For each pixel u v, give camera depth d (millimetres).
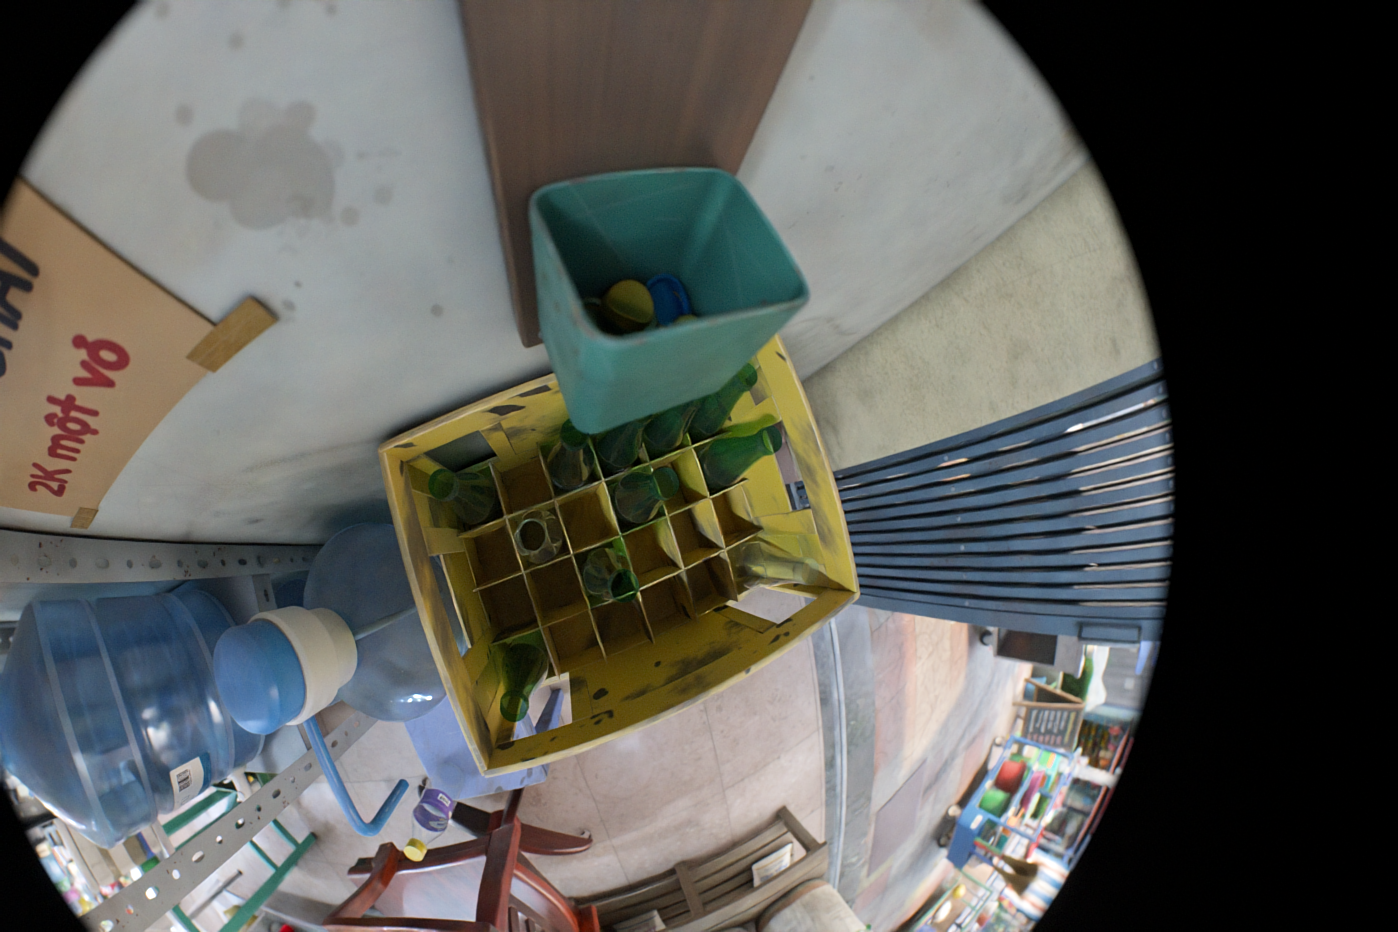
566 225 127
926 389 415
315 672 229
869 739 928
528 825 870
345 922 260
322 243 101
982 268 195
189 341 91
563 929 475
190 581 363
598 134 88
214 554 303
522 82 62
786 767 933
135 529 171
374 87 54
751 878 826
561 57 56
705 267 161
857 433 653
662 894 830
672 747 956
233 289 90
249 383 145
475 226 131
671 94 73
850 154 103
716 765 944
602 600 433
